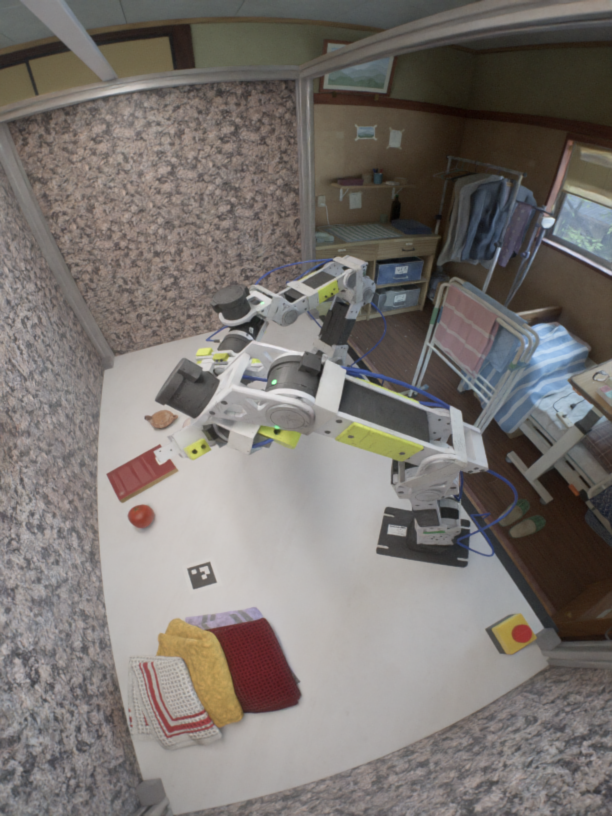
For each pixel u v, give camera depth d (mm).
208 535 712
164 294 1087
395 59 1468
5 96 1039
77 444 764
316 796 296
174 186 820
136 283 1014
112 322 1085
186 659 473
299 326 1295
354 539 705
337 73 1513
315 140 1903
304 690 475
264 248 1090
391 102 1773
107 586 608
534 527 1447
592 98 1127
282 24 1218
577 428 1223
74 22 208
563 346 1724
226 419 342
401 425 340
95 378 1026
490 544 633
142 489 783
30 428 572
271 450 884
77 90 499
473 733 346
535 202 1819
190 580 633
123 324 1110
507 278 2407
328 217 2429
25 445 537
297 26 1246
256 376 372
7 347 551
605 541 1341
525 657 483
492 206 1882
